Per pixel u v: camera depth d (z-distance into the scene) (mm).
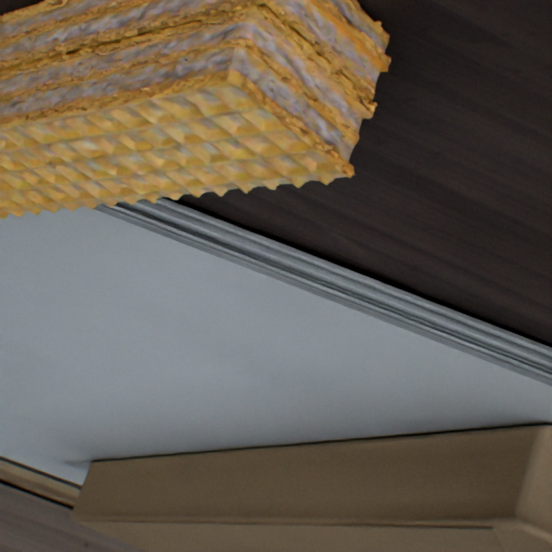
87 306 343
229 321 316
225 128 179
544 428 307
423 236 254
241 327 317
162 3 188
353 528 359
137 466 509
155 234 277
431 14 184
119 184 213
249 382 361
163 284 306
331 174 184
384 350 299
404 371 308
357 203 250
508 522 302
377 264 274
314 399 355
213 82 169
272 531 406
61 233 296
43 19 212
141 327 345
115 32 193
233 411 397
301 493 389
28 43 213
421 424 344
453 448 335
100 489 529
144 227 277
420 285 277
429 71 198
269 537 419
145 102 180
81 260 310
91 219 281
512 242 243
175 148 193
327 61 178
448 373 299
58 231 296
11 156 214
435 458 340
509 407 307
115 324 351
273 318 303
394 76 202
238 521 417
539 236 237
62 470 603
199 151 190
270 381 353
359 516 358
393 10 186
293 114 175
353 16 185
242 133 179
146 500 485
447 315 280
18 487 763
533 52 184
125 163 202
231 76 167
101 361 392
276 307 295
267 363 338
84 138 198
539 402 297
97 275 316
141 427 461
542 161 212
